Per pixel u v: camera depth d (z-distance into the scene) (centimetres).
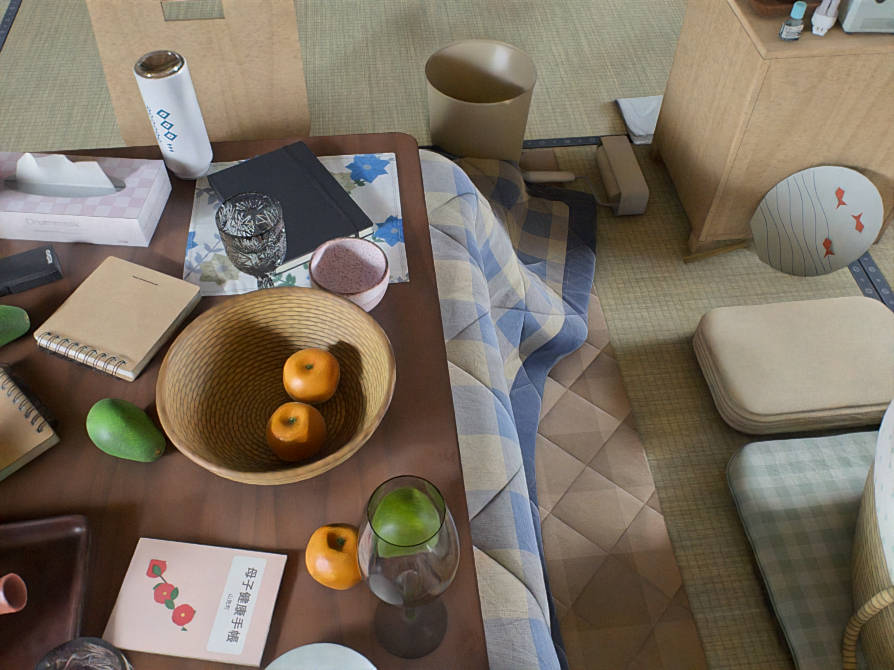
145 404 91.0
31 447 85.5
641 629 117.4
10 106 194.8
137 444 83.3
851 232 156.0
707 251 162.4
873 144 147.4
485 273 134.4
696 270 163.8
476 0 228.6
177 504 83.4
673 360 149.3
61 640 73.9
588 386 144.4
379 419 80.0
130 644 73.9
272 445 82.6
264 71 157.0
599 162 179.1
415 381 93.5
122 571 78.8
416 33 217.4
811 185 151.6
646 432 139.5
